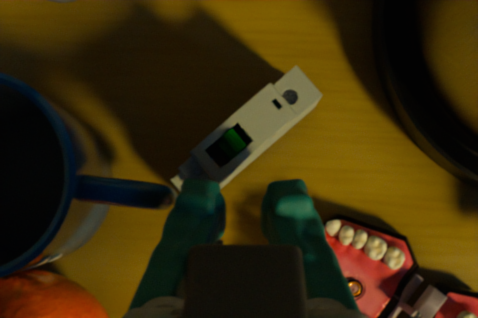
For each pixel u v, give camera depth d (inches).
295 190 10.91
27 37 14.82
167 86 14.68
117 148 14.62
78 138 11.67
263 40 14.69
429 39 12.42
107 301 14.43
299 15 14.70
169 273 9.89
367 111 14.54
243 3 14.75
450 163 13.59
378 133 14.50
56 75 14.75
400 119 14.29
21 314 11.79
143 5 14.80
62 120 10.99
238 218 14.47
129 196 11.29
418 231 14.35
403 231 14.36
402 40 14.06
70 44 14.79
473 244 14.31
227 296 7.43
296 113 12.20
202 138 14.59
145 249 14.47
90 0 14.84
